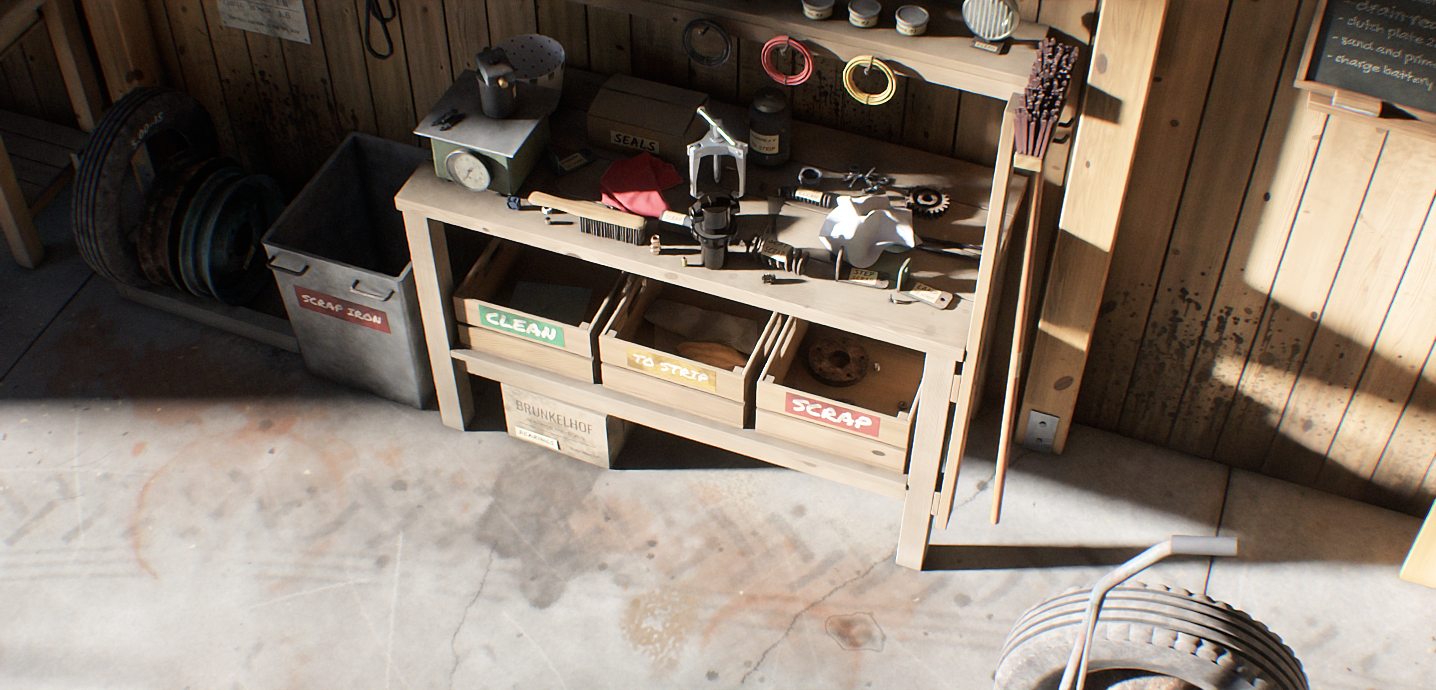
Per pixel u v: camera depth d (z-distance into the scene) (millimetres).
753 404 4005
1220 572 4061
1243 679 3087
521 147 3737
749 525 4182
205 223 4454
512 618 3971
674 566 4088
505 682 3838
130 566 4062
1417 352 3788
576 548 4127
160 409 4455
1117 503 4227
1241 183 3651
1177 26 3425
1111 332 4142
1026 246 3210
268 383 4529
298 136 4810
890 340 3512
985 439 4388
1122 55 3372
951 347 3457
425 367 4372
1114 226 3712
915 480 3825
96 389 4507
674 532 4165
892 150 3926
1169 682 3290
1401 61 3250
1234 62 3430
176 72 4818
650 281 4170
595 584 4047
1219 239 3791
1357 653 3871
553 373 4101
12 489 4238
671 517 4200
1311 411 4062
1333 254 3686
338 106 4648
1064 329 4005
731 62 3984
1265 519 4182
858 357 4093
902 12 3515
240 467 4307
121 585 4018
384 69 4464
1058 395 4179
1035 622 3317
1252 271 3820
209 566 4069
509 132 3702
